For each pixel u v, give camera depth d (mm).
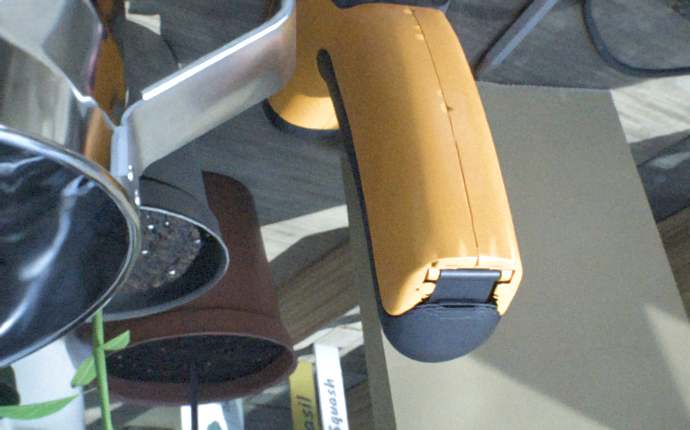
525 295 390
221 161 468
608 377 377
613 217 417
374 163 264
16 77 172
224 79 215
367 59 276
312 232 541
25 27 179
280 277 586
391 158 257
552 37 417
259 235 479
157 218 346
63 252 248
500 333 381
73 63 188
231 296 438
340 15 295
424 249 241
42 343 241
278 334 443
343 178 470
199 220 339
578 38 420
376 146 264
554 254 402
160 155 221
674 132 498
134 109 202
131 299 395
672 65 446
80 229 245
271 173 483
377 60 273
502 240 246
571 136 435
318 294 563
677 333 393
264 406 794
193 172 358
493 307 255
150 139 214
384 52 273
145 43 371
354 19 288
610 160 433
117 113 205
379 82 269
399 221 249
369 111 270
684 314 398
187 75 205
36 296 247
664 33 425
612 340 386
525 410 367
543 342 381
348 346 583
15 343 245
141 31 374
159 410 764
